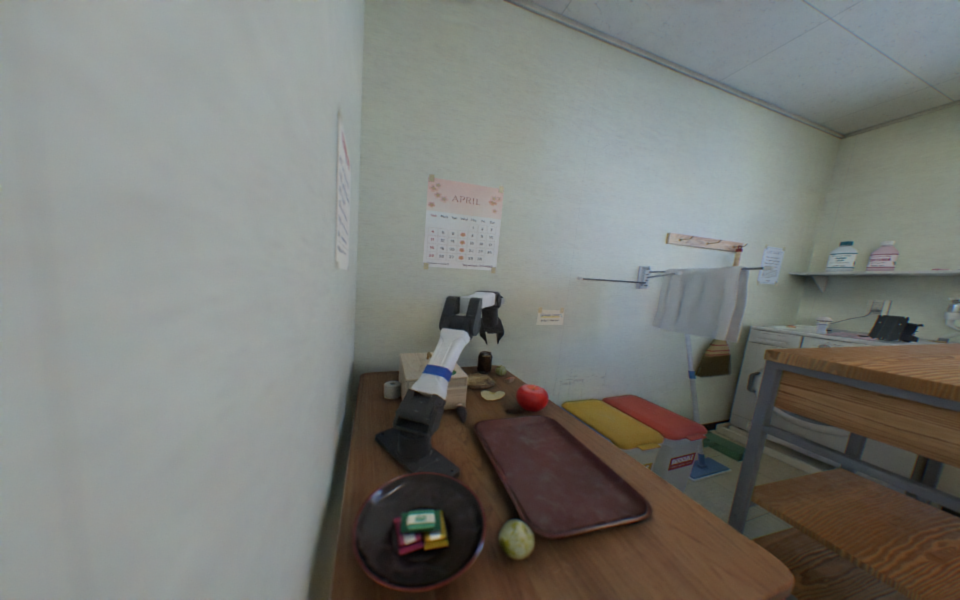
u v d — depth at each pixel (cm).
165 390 8.0
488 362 99.4
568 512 40.3
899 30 100.9
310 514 30.2
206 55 9.2
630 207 125.8
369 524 35.5
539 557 33.9
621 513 40.6
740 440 157.6
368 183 90.5
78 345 5.6
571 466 50.6
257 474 15.0
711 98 131.0
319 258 29.7
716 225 145.4
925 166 141.8
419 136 93.2
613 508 41.4
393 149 91.3
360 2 68.9
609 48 110.3
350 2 48.3
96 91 5.7
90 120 5.6
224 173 10.6
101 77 5.8
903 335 121.3
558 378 127.9
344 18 41.7
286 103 17.3
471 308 65.5
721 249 147.1
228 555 12.1
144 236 7.0
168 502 8.3
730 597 30.4
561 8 98.6
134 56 6.6
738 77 126.3
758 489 71.2
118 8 6.1
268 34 14.2
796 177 160.3
